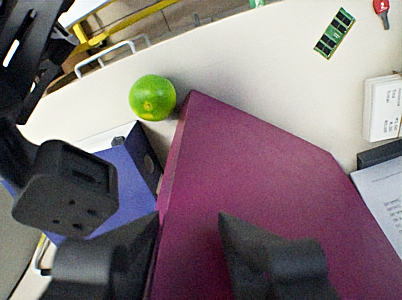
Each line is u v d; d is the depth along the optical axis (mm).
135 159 334
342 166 409
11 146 109
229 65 333
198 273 118
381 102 316
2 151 107
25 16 104
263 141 296
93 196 115
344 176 332
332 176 306
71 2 120
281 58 324
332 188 272
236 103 360
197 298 107
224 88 350
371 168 394
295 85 342
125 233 104
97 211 127
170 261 119
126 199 365
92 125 385
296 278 71
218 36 314
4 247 753
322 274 72
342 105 353
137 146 351
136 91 306
